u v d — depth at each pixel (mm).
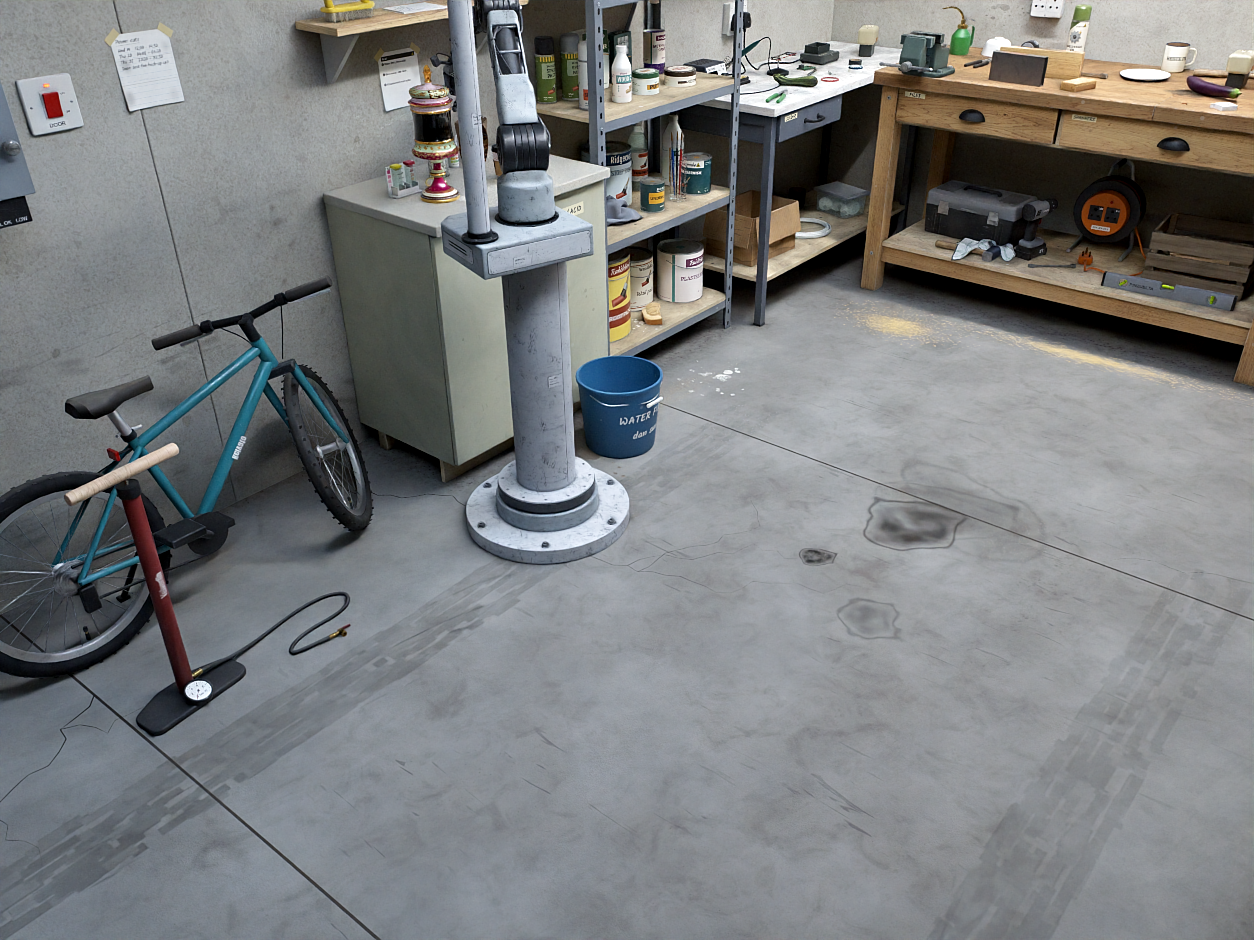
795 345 4241
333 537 3142
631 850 2185
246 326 2779
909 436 3615
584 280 3489
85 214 2691
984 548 3064
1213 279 4048
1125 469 3421
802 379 3986
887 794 2304
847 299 4633
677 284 4216
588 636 2751
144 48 2672
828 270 4927
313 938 2027
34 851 2209
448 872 2146
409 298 3118
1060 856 2169
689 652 2695
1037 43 4364
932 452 3523
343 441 3100
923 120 4256
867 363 4095
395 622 2808
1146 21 4214
